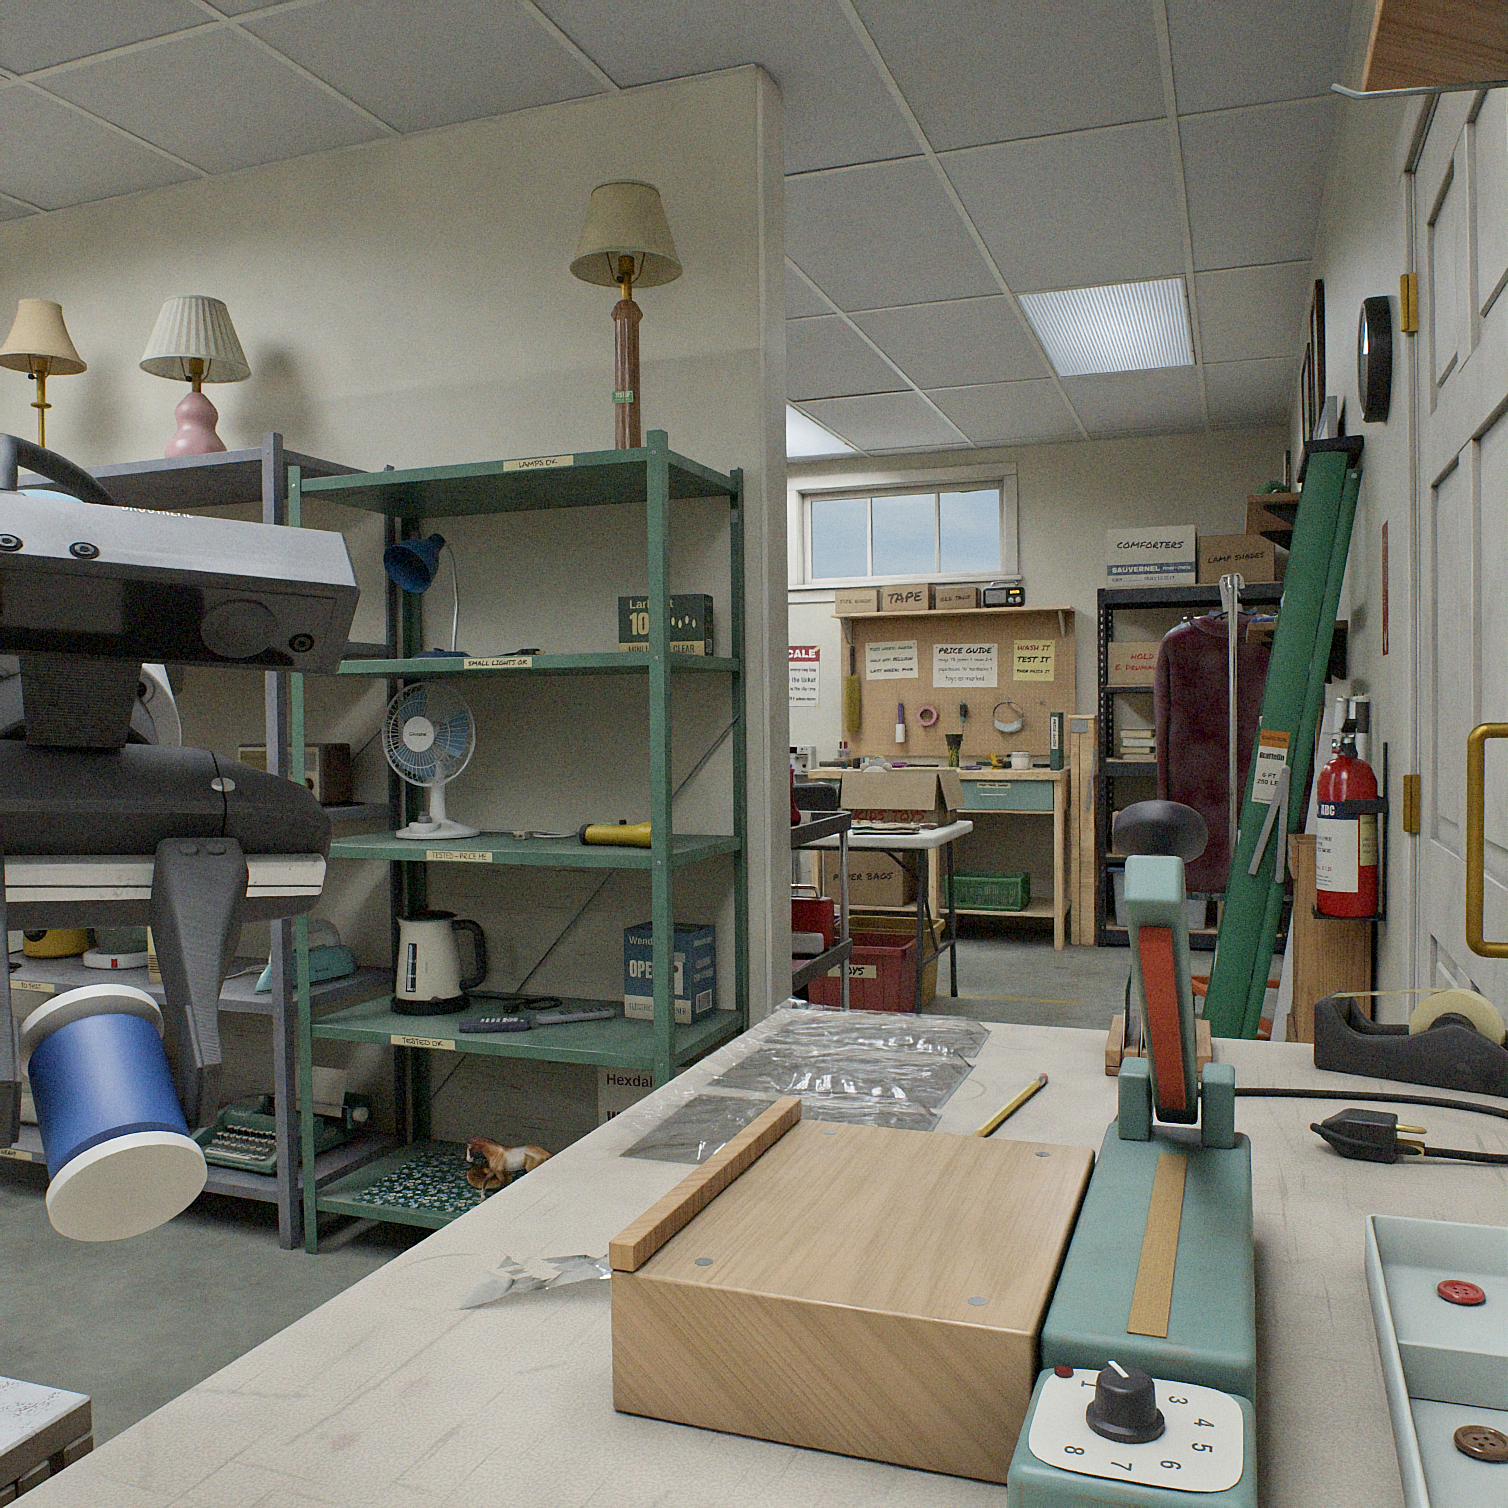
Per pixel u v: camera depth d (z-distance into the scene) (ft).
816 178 11.576
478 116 10.264
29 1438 1.708
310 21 8.771
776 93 9.770
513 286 10.294
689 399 9.792
